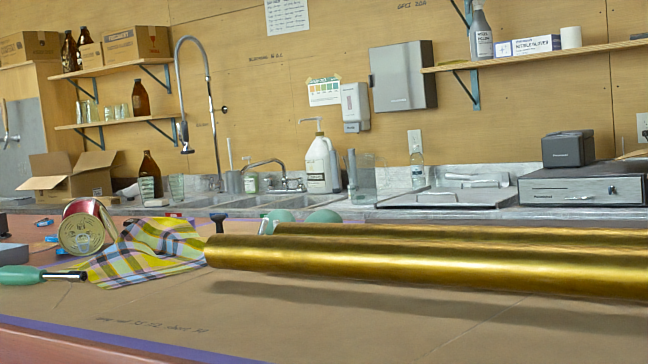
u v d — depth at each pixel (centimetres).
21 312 95.2
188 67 407.2
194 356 69.9
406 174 327.1
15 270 112.2
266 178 355.3
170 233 125.2
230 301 89.4
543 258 70.4
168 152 428.2
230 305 87.5
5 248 137.9
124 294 99.3
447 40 307.8
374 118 336.2
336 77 345.2
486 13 295.5
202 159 411.2
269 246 92.5
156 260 115.1
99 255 116.5
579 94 277.5
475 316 73.2
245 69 381.0
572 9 274.4
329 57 346.8
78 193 422.8
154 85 427.1
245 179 372.4
